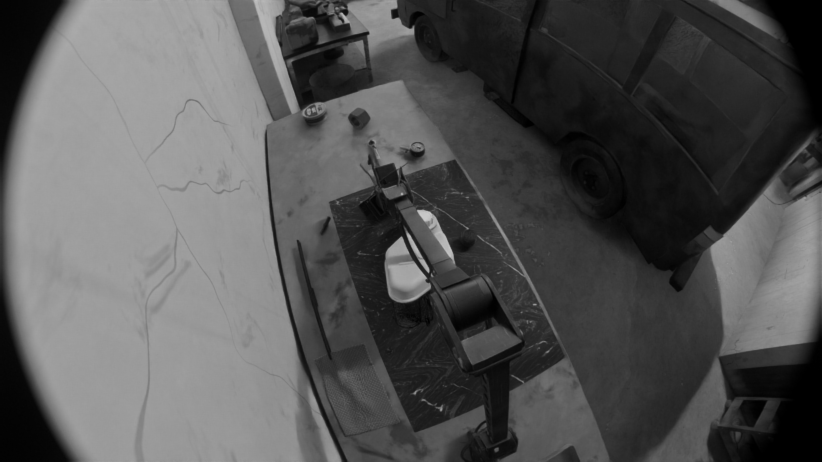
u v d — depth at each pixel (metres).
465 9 1.771
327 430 0.624
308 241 0.899
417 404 0.660
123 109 0.231
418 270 0.635
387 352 0.727
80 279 0.134
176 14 0.370
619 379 1.311
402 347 0.739
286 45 2.157
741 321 1.270
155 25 0.293
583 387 1.327
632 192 1.322
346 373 0.698
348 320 0.778
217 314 0.411
